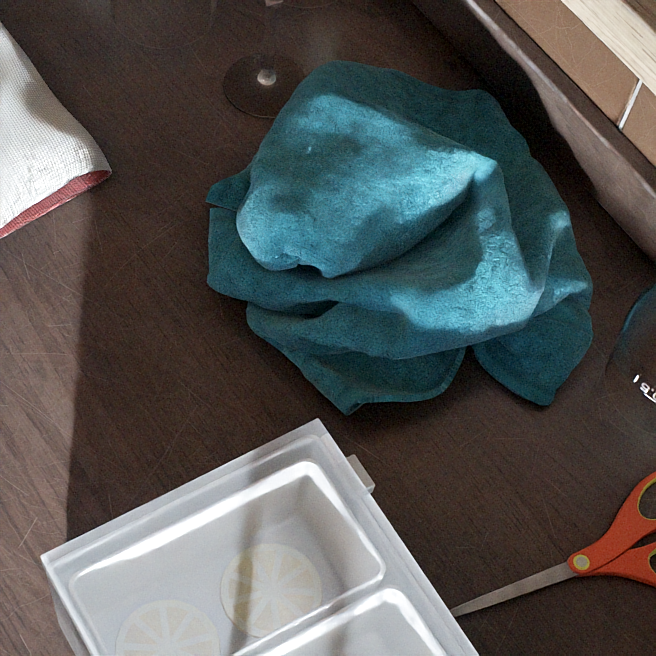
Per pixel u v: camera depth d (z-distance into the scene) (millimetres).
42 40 916
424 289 745
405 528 742
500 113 870
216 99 892
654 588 726
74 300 812
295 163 783
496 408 780
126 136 875
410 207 779
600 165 833
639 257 836
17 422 770
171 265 825
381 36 923
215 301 813
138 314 807
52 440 765
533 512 748
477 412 779
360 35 923
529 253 790
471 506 749
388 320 761
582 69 829
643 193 807
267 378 787
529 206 819
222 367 790
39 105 856
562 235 812
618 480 759
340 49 916
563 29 826
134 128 878
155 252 830
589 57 817
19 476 753
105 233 836
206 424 772
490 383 788
